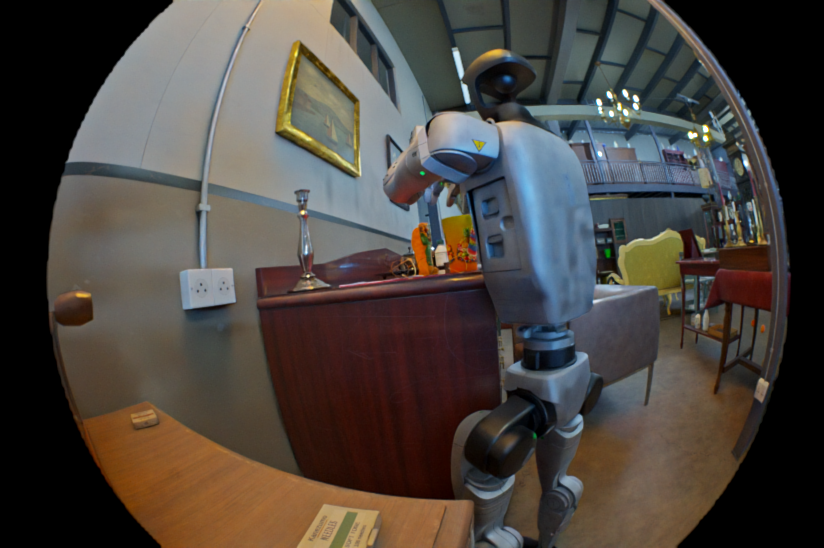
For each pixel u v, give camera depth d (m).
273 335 0.584
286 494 0.149
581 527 0.566
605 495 0.684
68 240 0.112
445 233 0.677
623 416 1.212
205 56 0.360
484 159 0.344
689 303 2.583
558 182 0.353
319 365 0.556
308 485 0.165
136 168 0.275
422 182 0.431
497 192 0.368
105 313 0.218
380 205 1.509
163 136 0.327
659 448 0.781
